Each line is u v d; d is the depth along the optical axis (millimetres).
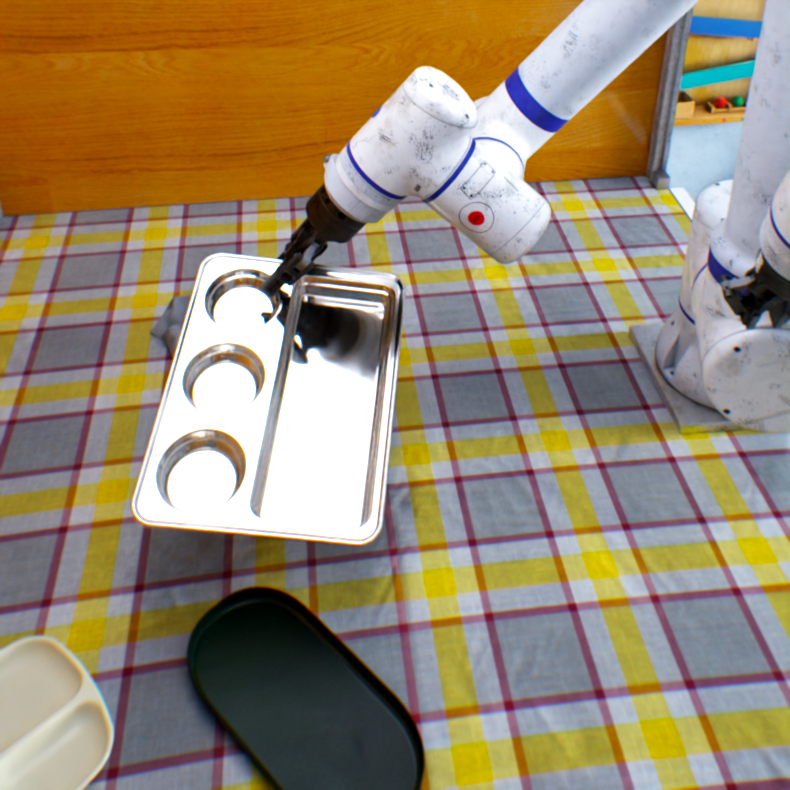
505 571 1240
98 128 1834
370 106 1896
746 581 1244
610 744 1076
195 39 1779
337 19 1801
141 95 1815
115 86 1800
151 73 1798
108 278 1728
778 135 1104
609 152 2030
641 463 1393
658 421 1463
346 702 1099
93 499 1326
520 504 1326
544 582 1229
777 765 1069
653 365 1538
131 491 1336
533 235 1227
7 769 1042
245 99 1850
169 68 1798
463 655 1149
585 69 1257
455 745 1069
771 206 977
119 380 1513
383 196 1222
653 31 1230
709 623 1195
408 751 1059
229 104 1850
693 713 1107
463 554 1259
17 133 1816
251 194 1949
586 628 1181
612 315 1668
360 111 1898
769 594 1231
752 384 1223
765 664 1157
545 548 1270
